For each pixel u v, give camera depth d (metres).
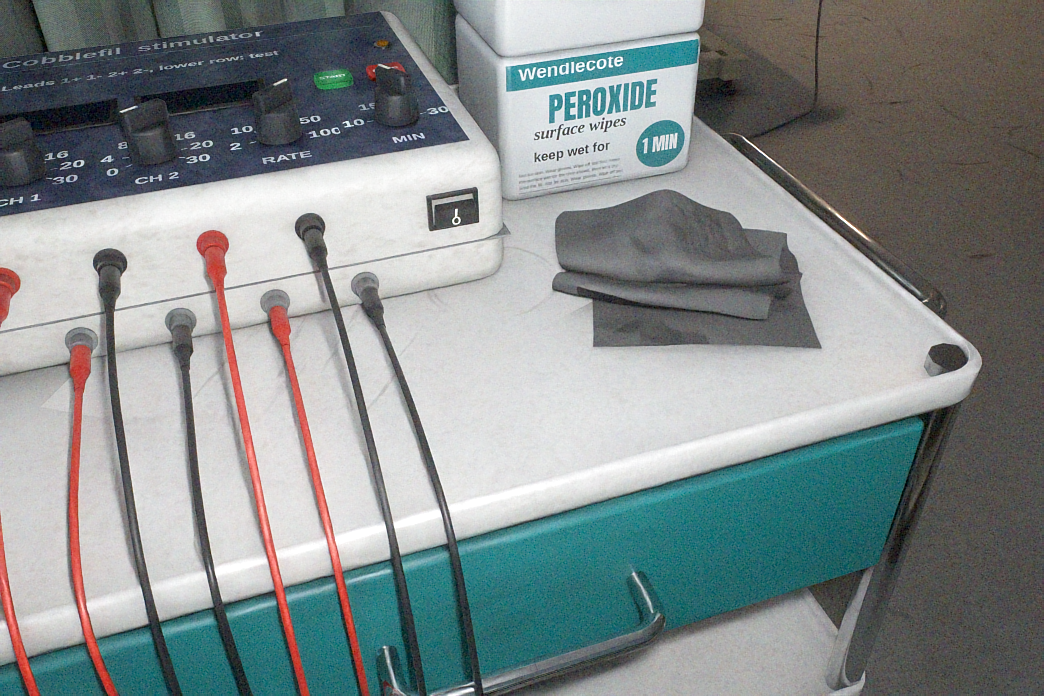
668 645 0.627
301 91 0.512
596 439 0.412
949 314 1.817
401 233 0.460
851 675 0.583
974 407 1.602
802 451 0.430
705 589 0.464
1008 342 1.744
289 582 0.360
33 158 0.427
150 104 0.436
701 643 0.628
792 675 0.608
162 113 0.441
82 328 0.433
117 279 0.405
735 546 0.450
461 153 0.453
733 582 0.468
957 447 1.526
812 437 0.416
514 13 0.508
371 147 0.455
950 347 0.447
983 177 2.260
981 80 2.734
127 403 0.437
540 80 0.536
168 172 0.438
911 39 3.010
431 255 0.474
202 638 0.365
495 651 0.435
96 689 0.362
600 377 0.446
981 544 1.365
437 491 0.368
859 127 2.495
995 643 1.233
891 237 2.048
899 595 1.296
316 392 0.441
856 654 0.570
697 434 0.413
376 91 0.468
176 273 0.433
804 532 0.463
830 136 2.454
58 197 0.420
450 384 0.444
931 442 0.461
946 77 2.756
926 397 0.427
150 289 0.434
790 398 0.432
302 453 0.408
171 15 0.779
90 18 0.778
